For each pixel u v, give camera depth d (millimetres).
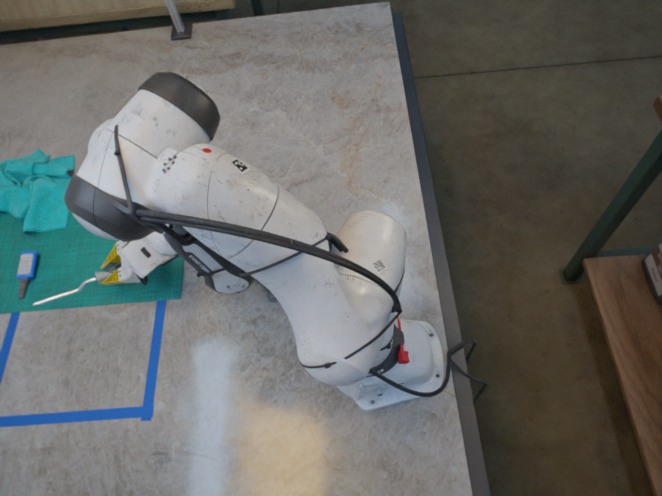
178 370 1028
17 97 1475
